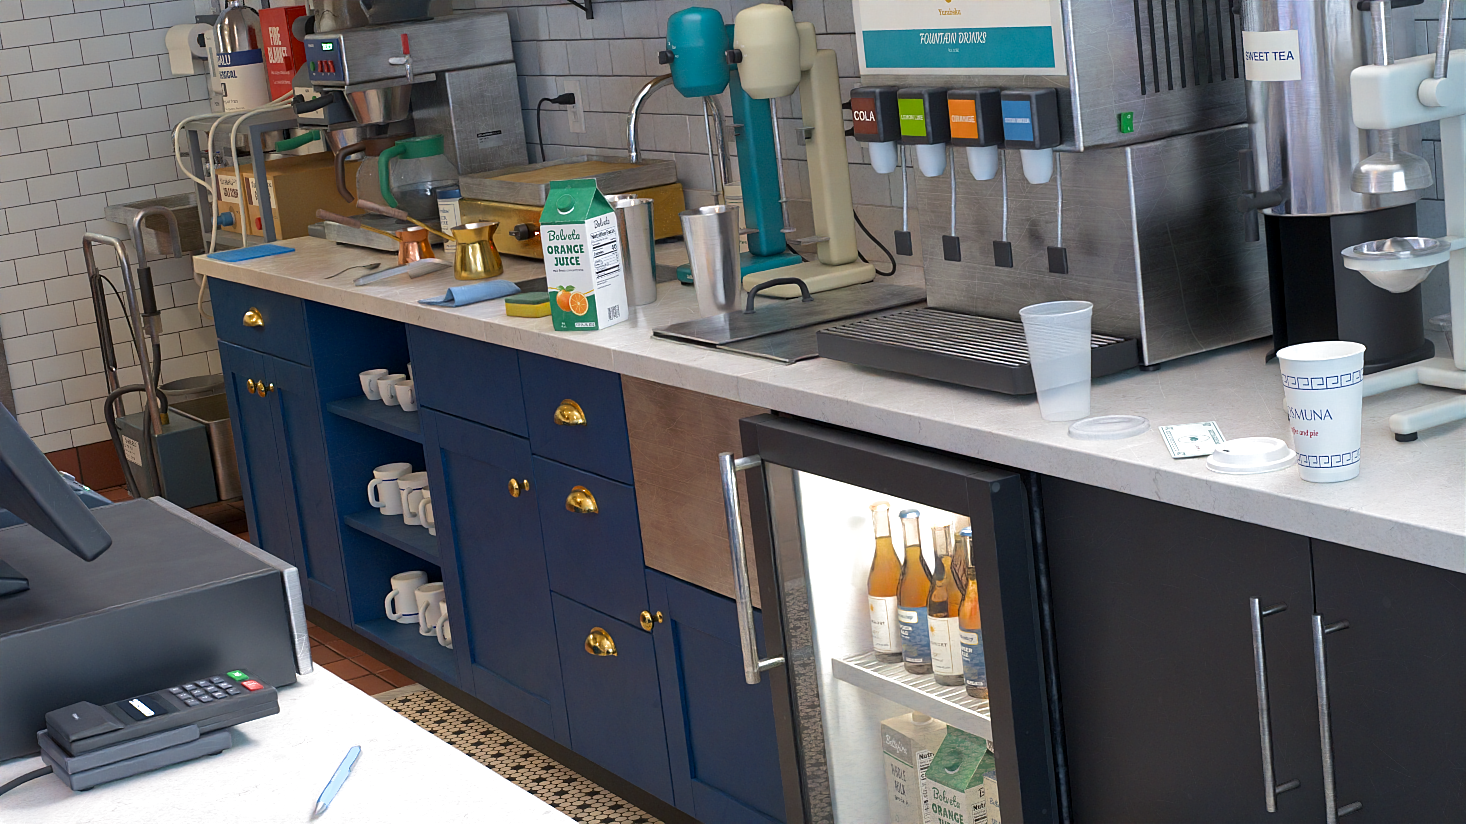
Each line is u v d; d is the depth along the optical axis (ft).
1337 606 8.303
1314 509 8.127
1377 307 9.876
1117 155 10.240
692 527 12.397
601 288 13.175
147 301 21.826
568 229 13.110
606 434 13.062
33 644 6.478
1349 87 9.654
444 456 15.269
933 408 10.240
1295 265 10.333
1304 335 10.409
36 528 7.075
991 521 9.642
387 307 15.305
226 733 6.352
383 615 17.518
